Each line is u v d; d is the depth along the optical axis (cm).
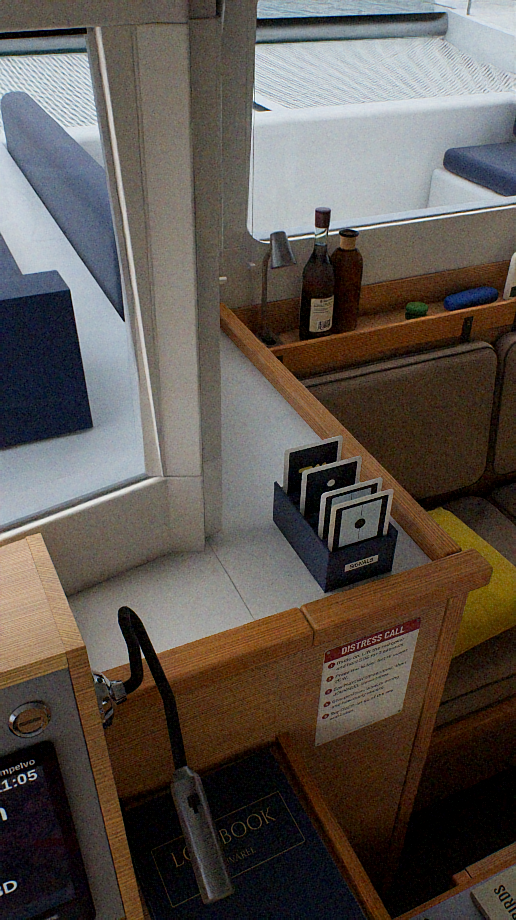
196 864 69.4
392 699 111.6
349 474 103.0
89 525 94.7
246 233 162.5
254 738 102.1
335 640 97.3
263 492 116.8
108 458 127.1
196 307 84.3
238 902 86.7
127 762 92.9
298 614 93.3
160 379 89.4
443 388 181.9
